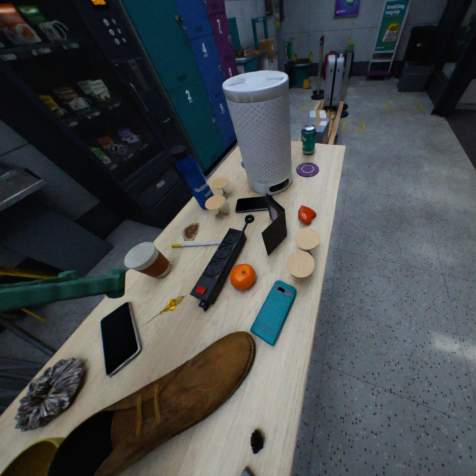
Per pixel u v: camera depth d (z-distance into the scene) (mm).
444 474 823
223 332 402
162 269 477
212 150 2406
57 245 1417
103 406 339
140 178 1517
